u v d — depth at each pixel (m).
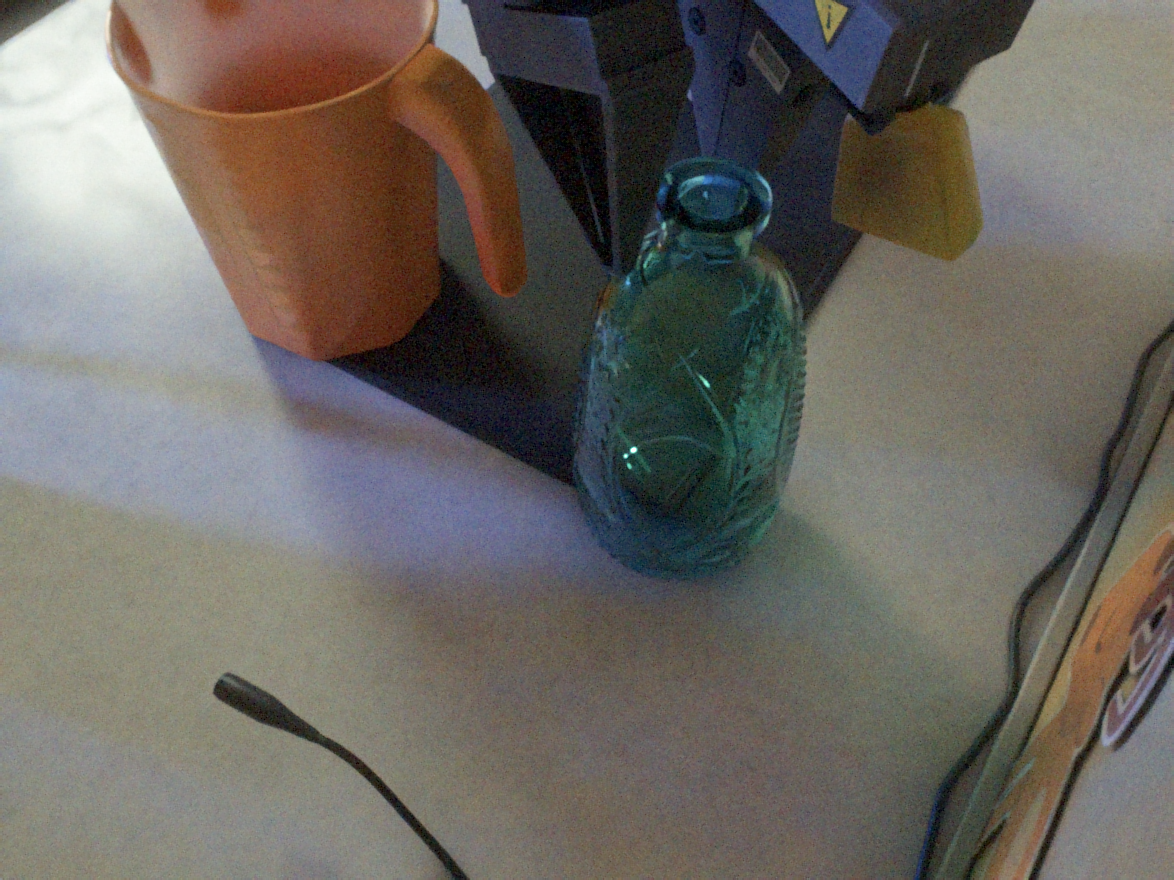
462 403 0.495
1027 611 0.440
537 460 0.478
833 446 0.485
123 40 0.424
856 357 0.514
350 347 0.505
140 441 0.485
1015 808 0.345
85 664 0.425
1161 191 0.578
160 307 0.529
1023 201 0.574
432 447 0.483
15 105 0.613
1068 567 0.451
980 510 0.466
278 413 0.494
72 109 0.612
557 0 0.286
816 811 0.394
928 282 0.541
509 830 0.390
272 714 0.377
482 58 0.639
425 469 0.477
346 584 0.445
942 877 0.379
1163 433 0.480
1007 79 0.631
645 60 0.270
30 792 0.397
